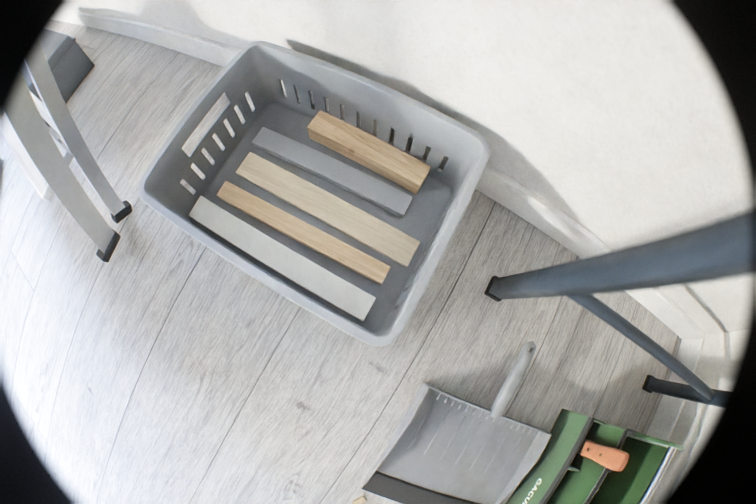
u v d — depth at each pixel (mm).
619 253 235
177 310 549
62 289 541
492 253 589
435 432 519
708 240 129
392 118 507
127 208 562
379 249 571
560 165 435
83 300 541
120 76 657
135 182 596
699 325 484
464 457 510
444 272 580
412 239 576
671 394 439
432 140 507
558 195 498
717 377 386
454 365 548
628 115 283
